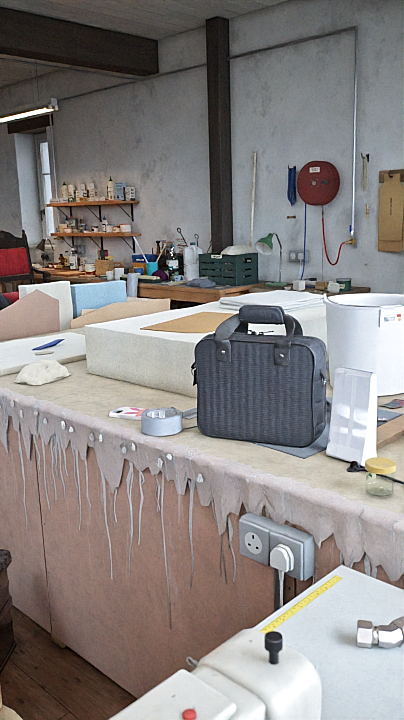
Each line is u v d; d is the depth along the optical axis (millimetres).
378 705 914
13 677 2133
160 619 1815
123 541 1873
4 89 7934
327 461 1532
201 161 5919
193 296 5323
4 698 2041
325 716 897
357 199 4899
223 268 5344
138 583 1859
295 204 5294
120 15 5239
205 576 1645
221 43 5396
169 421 1728
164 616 1799
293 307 2608
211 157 5643
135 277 5698
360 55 4678
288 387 1592
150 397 2108
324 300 2105
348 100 4806
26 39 5108
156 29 5667
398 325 1979
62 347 2824
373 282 4931
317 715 635
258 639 667
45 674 2143
